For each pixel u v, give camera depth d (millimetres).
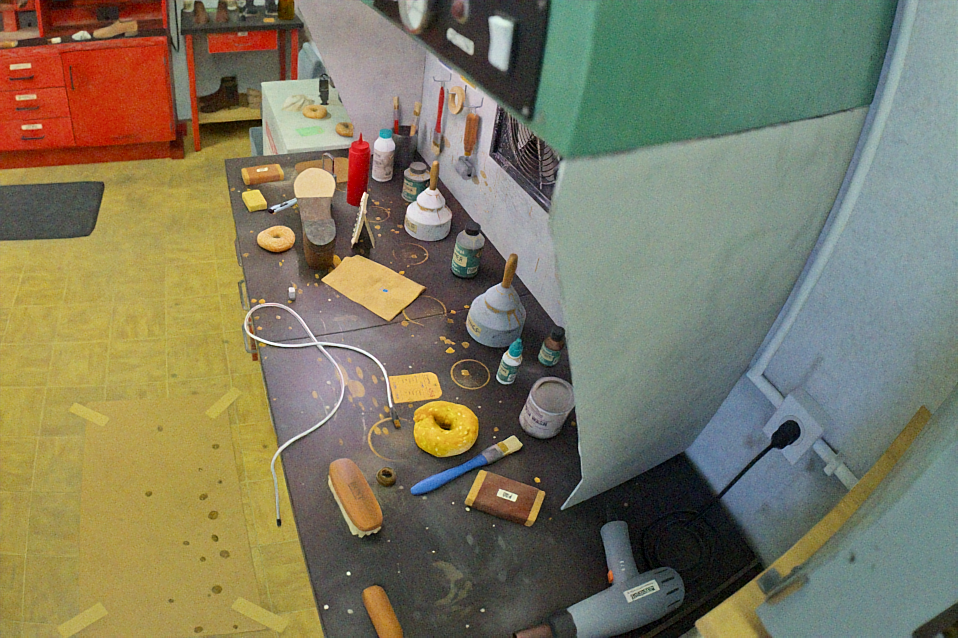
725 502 594
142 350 2043
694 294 462
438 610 524
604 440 560
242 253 1275
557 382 812
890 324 388
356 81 1624
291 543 1322
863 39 388
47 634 937
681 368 532
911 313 359
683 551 530
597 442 556
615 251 393
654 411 567
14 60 3001
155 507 1404
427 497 702
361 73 1617
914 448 212
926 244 353
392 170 1586
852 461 388
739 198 417
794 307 533
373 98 1658
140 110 3302
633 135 344
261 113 2350
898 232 396
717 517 565
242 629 1046
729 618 210
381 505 693
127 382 1884
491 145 1259
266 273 1210
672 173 374
